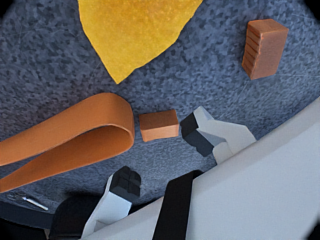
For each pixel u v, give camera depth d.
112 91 0.106
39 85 0.094
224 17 0.078
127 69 0.084
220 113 0.136
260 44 0.075
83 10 0.061
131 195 0.101
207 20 0.079
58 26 0.072
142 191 0.265
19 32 0.070
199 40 0.087
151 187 0.255
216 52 0.093
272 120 0.155
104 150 0.117
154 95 0.113
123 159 0.176
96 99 0.100
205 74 0.105
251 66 0.089
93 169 0.186
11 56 0.078
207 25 0.081
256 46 0.079
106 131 0.127
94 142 0.126
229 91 0.118
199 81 0.108
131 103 0.116
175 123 0.116
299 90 0.126
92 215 0.092
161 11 0.065
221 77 0.108
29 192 0.225
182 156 0.187
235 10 0.076
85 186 0.223
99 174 0.198
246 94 0.123
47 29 0.072
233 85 0.114
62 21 0.070
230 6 0.074
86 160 0.117
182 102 0.121
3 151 0.107
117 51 0.076
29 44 0.075
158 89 0.109
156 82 0.105
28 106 0.105
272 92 0.124
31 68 0.085
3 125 0.115
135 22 0.067
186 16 0.067
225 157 0.050
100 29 0.067
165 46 0.077
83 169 0.183
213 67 0.101
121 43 0.073
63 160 0.127
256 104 0.133
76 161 0.120
